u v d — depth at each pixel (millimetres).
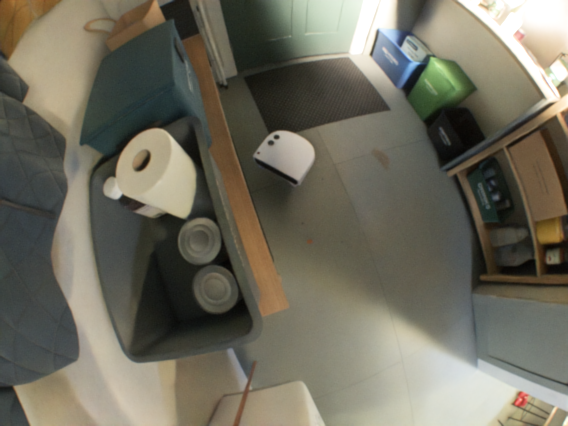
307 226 1017
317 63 1185
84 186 351
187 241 414
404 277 978
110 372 246
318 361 914
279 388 561
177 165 289
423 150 1091
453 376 865
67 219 279
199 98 546
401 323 940
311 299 964
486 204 849
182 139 390
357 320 947
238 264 310
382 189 1047
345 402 869
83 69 306
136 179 264
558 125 298
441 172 1071
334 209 1030
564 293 283
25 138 110
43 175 137
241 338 293
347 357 916
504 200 794
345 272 984
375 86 1164
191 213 421
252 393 564
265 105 1119
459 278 971
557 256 387
